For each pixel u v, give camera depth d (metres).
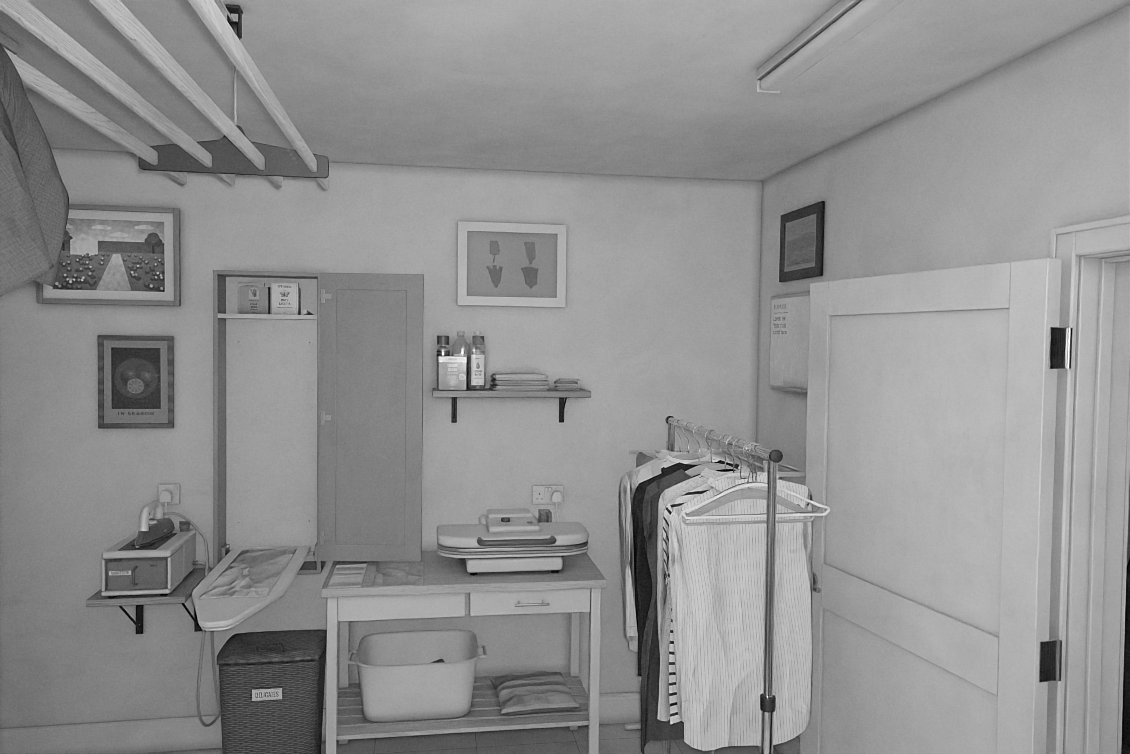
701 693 2.373
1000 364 2.194
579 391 3.745
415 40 2.209
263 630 3.791
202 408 3.713
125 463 3.674
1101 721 2.128
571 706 3.553
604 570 4.021
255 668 3.376
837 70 2.409
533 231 3.886
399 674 3.416
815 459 2.940
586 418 3.977
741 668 2.414
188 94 1.412
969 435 2.293
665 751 3.099
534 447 3.945
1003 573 2.173
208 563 3.631
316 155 2.050
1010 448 2.151
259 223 3.718
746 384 4.092
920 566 2.470
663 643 2.461
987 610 2.236
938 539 2.402
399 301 3.586
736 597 2.401
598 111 2.860
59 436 3.630
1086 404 2.087
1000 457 2.194
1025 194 2.267
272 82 2.594
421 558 3.642
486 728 3.424
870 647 2.683
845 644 2.802
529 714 3.541
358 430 3.605
